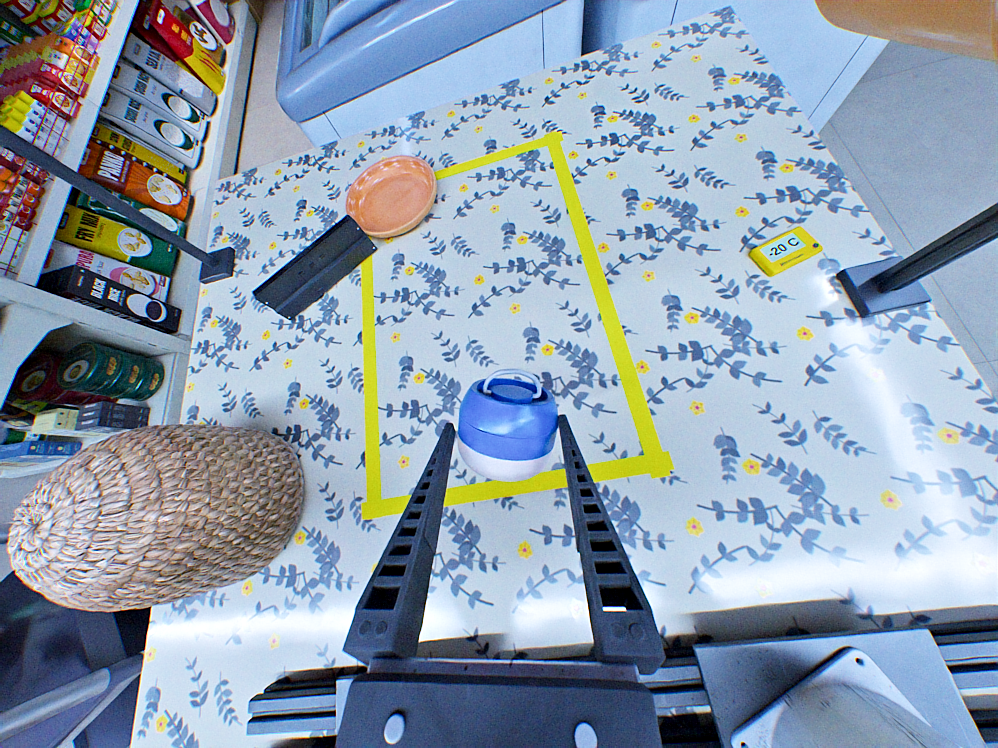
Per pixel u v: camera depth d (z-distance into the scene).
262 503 0.360
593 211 0.457
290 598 0.386
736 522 0.322
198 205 1.662
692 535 0.326
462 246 0.484
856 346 0.345
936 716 0.236
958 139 1.144
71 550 0.255
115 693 0.680
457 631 0.342
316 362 0.476
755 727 0.249
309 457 0.434
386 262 0.504
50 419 1.195
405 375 0.441
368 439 0.425
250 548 0.353
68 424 1.215
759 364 0.359
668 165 0.455
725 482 0.333
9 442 1.312
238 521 0.333
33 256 1.062
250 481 0.352
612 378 0.386
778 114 0.444
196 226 1.616
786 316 0.368
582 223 0.455
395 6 0.560
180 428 0.345
